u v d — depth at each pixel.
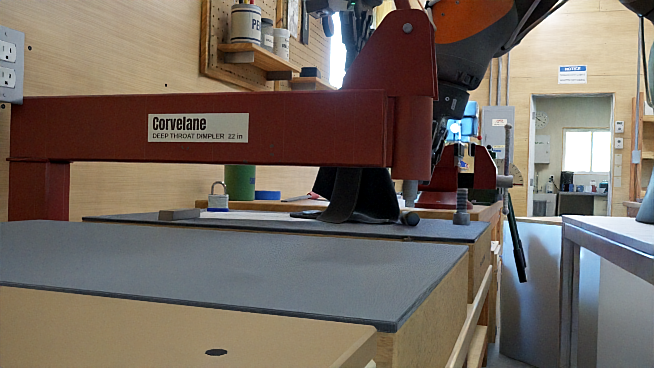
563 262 1.466
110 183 1.220
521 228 3.280
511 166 1.741
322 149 0.777
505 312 3.368
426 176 0.748
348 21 0.995
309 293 0.371
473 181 1.413
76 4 1.113
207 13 1.533
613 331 2.908
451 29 0.948
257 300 0.345
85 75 1.141
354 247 0.641
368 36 1.056
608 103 9.512
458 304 0.599
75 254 0.519
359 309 0.329
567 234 1.423
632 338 2.982
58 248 0.557
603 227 1.051
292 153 0.790
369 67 0.762
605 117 9.525
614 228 1.033
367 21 1.047
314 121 0.781
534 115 7.037
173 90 1.428
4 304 0.255
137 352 0.191
